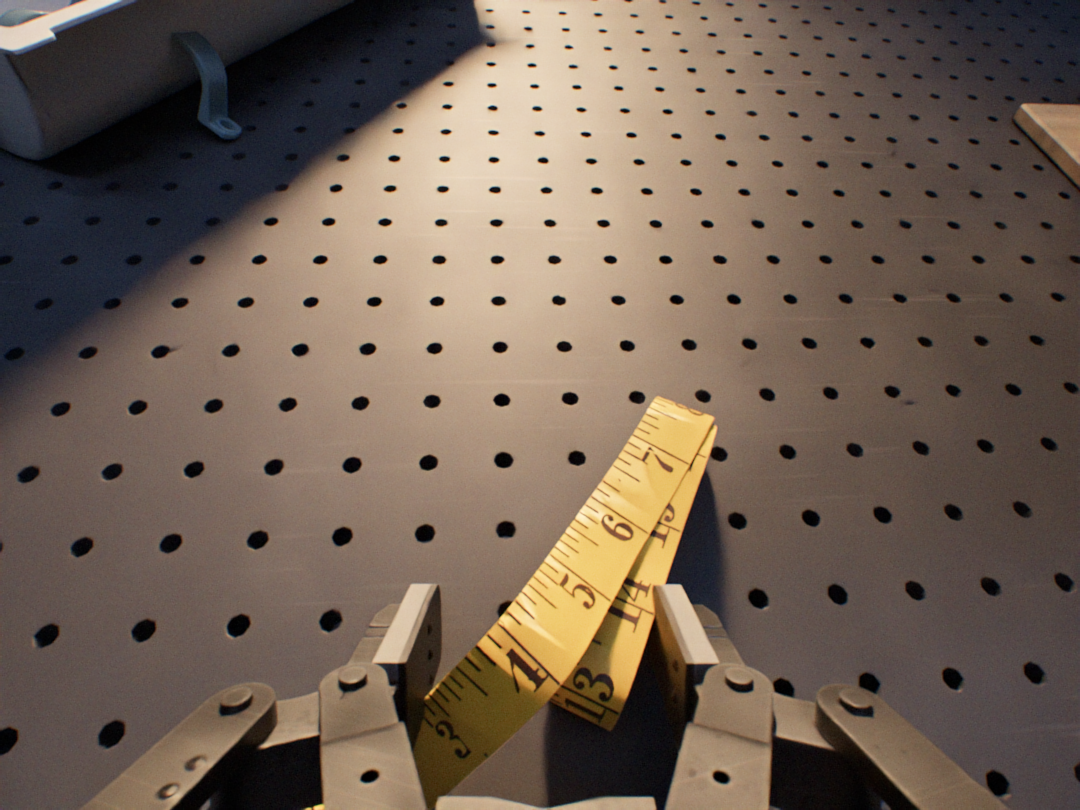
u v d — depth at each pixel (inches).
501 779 5.70
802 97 13.85
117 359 8.32
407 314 9.14
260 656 6.20
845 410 8.55
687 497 6.55
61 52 8.86
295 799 3.97
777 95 13.84
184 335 8.64
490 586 6.77
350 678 4.14
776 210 11.24
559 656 4.96
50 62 8.82
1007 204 11.81
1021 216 11.60
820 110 13.55
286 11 12.37
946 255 10.75
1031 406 8.80
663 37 15.26
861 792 3.81
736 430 8.23
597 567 5.81
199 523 7.00
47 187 10.40
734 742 3.34
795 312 9.66
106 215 10.05
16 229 9.72
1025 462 8.21
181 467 7.41
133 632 6.31
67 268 9.28
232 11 11.12
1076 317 9.99
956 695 6.38
